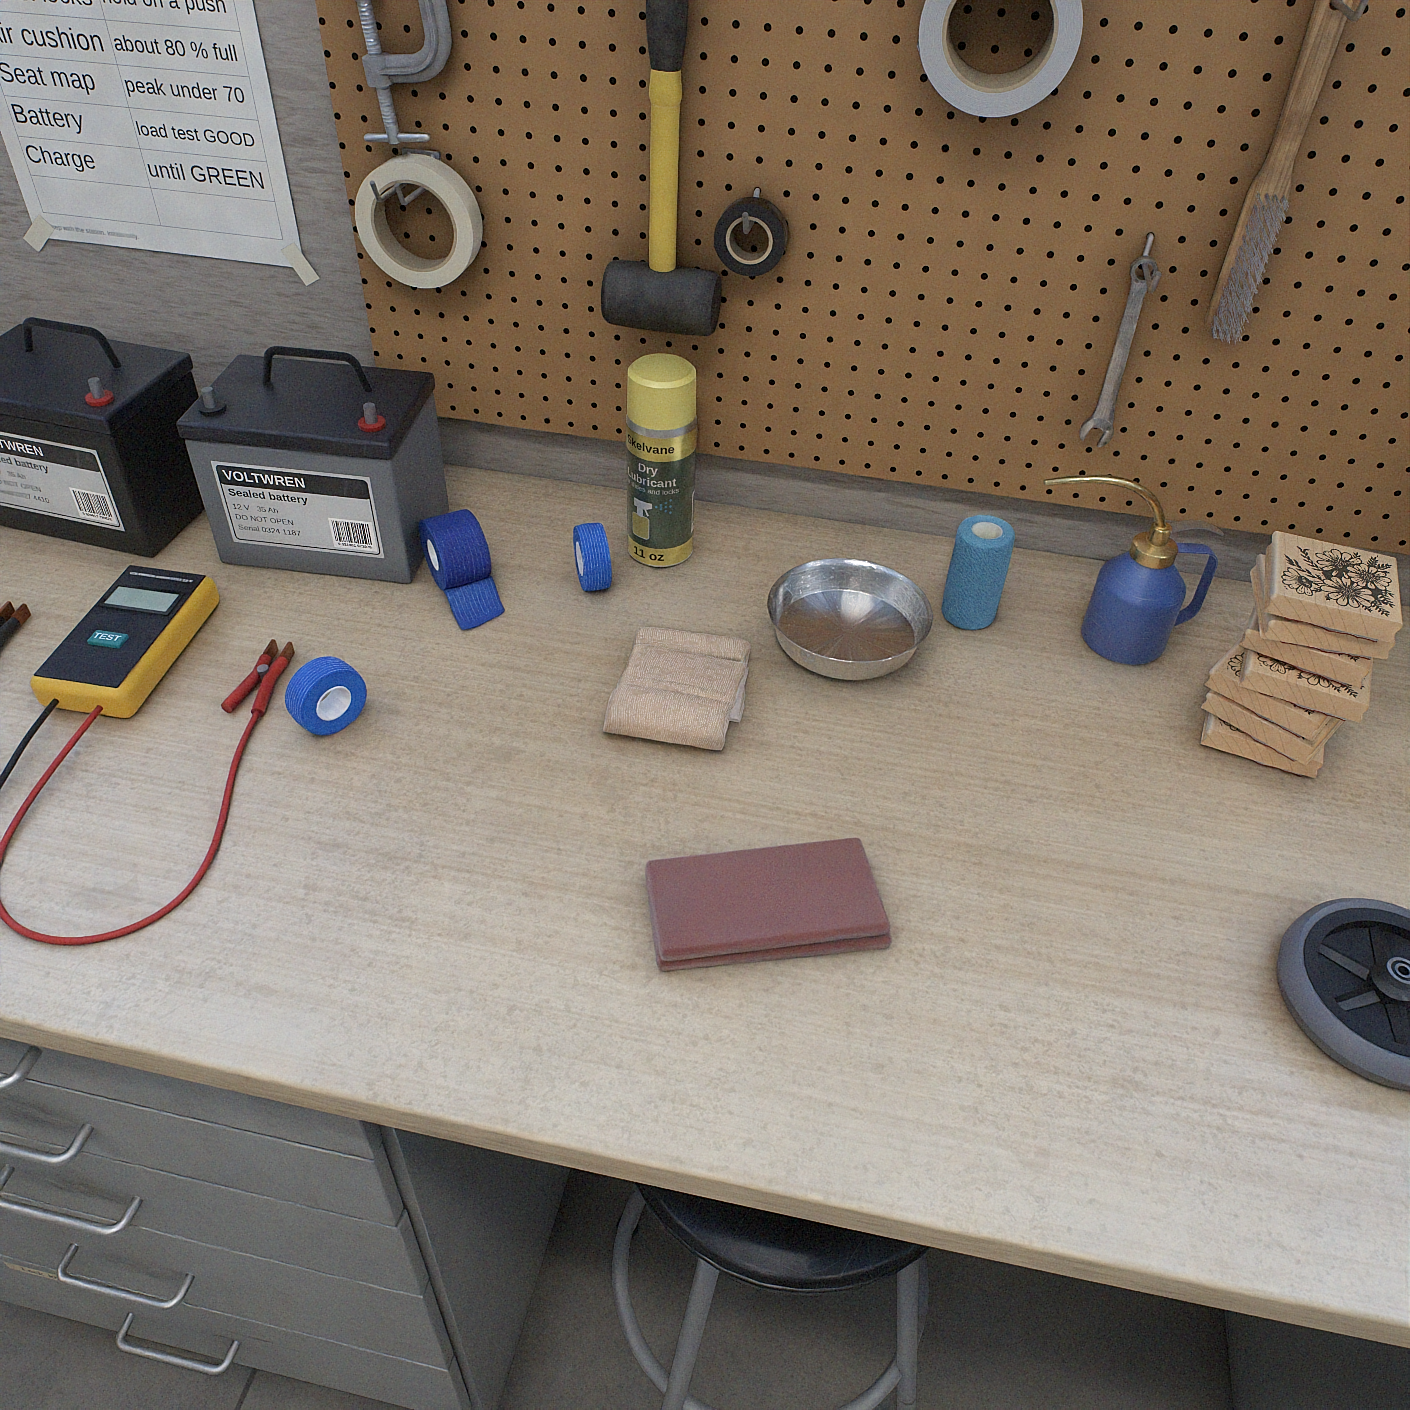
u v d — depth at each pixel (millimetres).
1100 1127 760
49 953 828
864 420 1141
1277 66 874
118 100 1100
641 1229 1593
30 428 1086
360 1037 790
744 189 1017
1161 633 1070
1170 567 1048
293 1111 851
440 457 1184
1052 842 935
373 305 1167
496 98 1008
